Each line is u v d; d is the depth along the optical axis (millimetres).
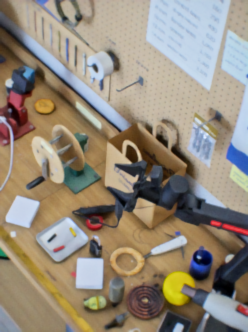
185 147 2449
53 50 2853
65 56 2798
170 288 2336
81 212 2541
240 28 1947
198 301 2202
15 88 2745
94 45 2597
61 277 2404
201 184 2482
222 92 2144
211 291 2402
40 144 2495
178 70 2265
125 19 2360
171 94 2361
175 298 2331
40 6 2768
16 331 3220
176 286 2338
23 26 2973
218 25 2011
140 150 2639
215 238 2549
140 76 2456
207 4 2005
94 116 2838
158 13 2203
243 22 1927
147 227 2563
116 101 2667
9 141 2787
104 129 2824
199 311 2349
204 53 2121
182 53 2205
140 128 2562
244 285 2426
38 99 2967
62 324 3016
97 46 2584
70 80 2920
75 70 2788
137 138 2616
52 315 3042
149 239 2529
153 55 2334
